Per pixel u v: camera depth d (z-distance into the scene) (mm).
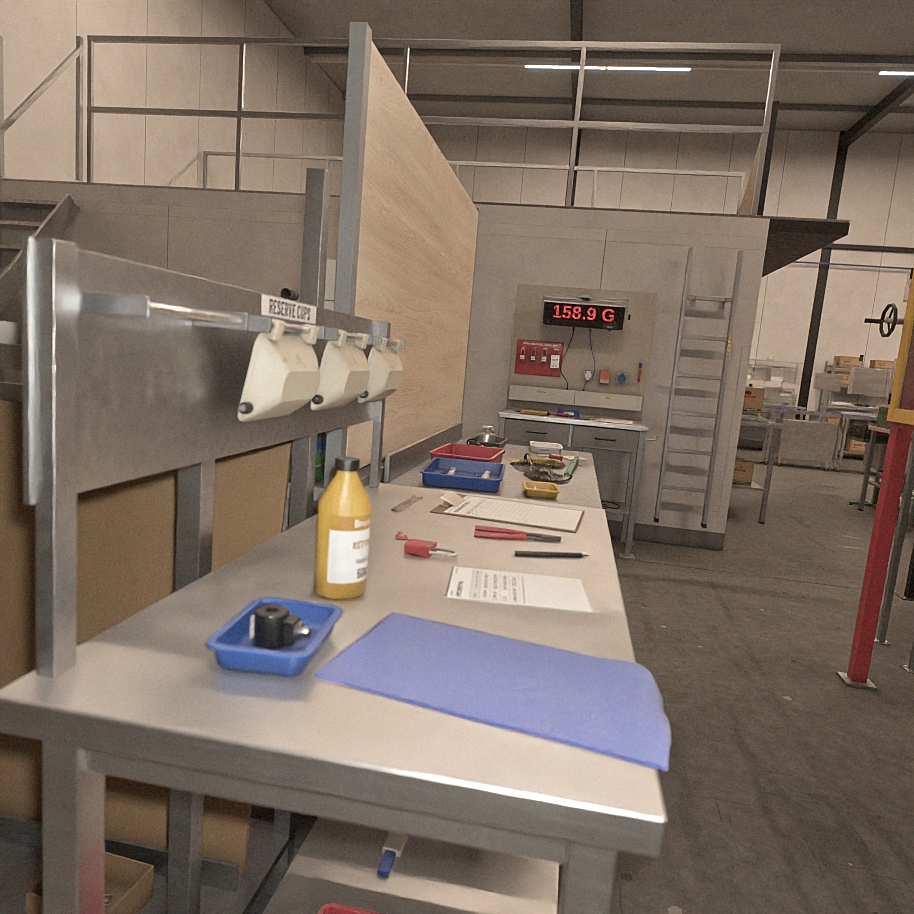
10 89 5695
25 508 1606
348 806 613
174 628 792
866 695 2841
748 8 8781
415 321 2229
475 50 10609
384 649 776
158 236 5504
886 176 12601
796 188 12876
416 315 2234
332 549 913
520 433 4666
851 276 12912
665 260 4887
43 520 636
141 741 596
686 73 10803
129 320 740
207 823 1515
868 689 2901
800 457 10654
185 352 852
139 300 653
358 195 1565
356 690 684
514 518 1490
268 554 1100
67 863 664
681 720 2502
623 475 5131
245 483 1525
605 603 1004
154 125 7573
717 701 2675
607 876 572
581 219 4946
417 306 2234
